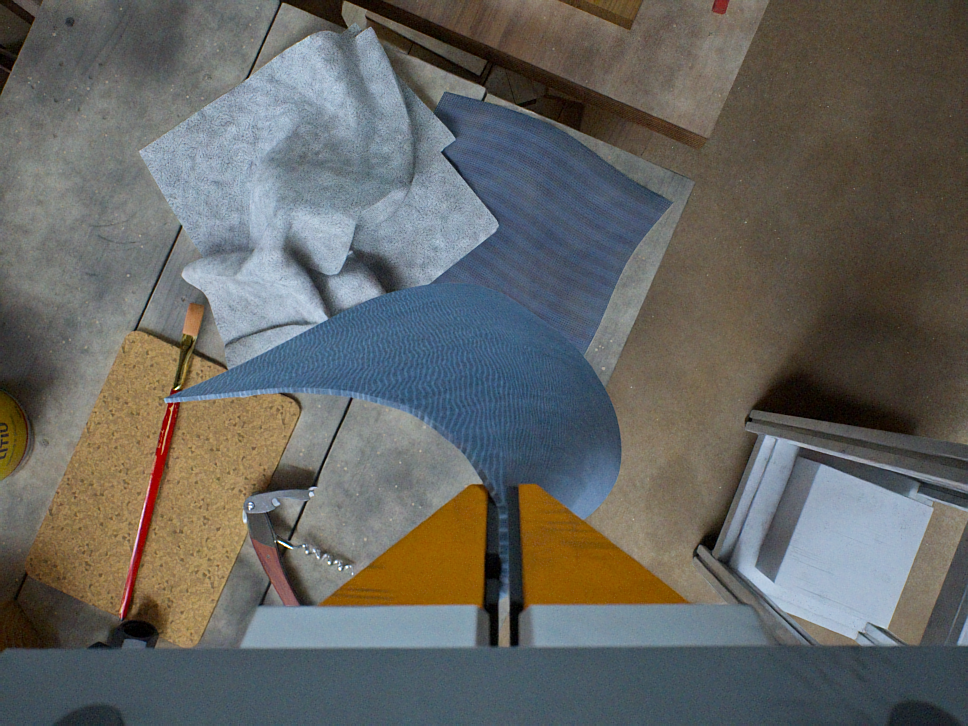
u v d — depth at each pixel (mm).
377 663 71
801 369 1429
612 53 650
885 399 1423
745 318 1434
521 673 70
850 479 1175
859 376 1425
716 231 1440
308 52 579
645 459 1433
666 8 649
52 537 598
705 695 67
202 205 601
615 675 69
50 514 598
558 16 652
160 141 604
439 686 68
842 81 1440
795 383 1428
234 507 594
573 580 105
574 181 597
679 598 101
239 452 595
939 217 1428
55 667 71
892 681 68
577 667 70
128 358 600
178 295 605
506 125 599
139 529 588
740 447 1428
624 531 1431
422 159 588
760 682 68
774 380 1430
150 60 611
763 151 1441
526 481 164
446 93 602
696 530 1427
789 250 1435
